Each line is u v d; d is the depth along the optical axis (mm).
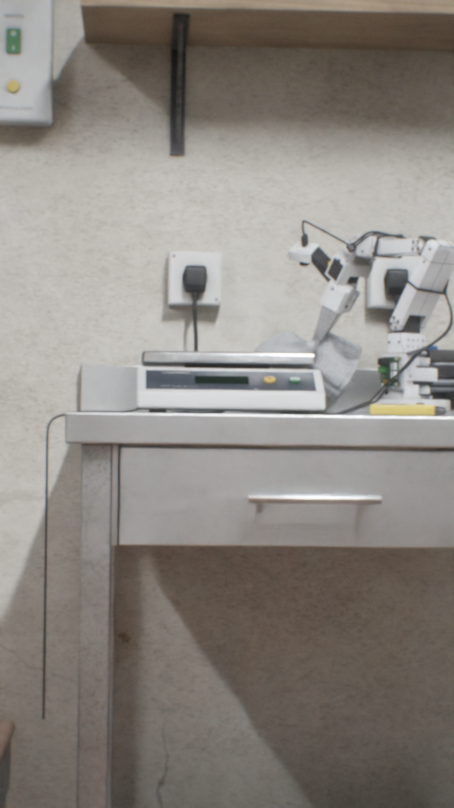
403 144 3125
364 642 3111
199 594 3101
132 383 3077
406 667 3114
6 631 3087
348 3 2838
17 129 3096
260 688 3103
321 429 2455
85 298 3100
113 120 3103
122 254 3103
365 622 3112
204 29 2977
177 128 3070
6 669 3085
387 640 3113
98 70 3103
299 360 2736
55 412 3096
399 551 3116
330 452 2464
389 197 3124
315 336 2934
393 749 3112
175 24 2915
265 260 3113
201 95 3111
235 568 3104
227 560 3104
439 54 3129
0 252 3094
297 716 3105
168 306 3105
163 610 3098
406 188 3125
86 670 2464
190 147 3109
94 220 3101
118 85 3104
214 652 3100
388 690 3112
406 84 3126
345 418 2457
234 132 3113
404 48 3106
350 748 3109
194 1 2828
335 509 2463
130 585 3096
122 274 3102
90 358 3099
